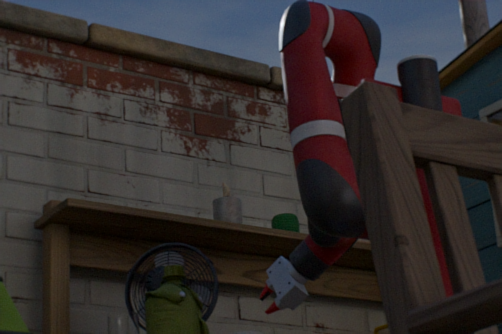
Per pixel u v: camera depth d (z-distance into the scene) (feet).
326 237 8.341
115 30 10.857
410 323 3.947
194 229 10.024
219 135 11.282
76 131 10.403
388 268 4.122
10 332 6.850
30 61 10.382
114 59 10.899
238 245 10.522
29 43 10.443
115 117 10.698
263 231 10.263
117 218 9.638
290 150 11.718
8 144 9.989
